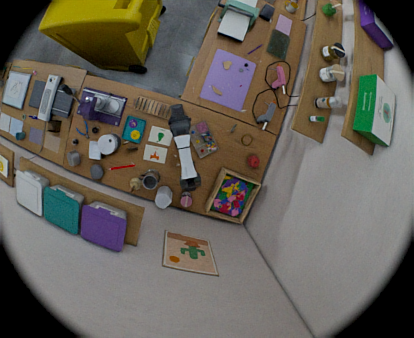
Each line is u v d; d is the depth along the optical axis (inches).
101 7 26.69
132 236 30.86
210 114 50.02
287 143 48.40
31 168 26.20
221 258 36.71
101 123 46.74
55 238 22.80
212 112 49.99
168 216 47.66
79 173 48.08
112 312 15.84
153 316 17.87
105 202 29.25
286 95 51.57
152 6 53.27
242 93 49.97
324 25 30.52
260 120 49.17
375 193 19.66
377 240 16.43
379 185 19.29
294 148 44.65
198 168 52.09
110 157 48.62
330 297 19.11
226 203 52.09
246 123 51.67
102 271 22.05
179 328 17.10
